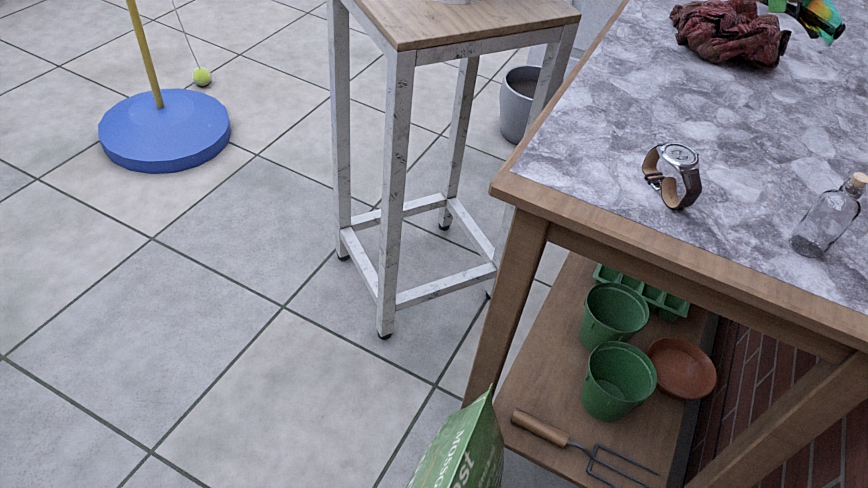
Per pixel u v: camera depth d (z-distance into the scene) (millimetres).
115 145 1810
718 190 702
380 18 948
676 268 623
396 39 908
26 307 1461
